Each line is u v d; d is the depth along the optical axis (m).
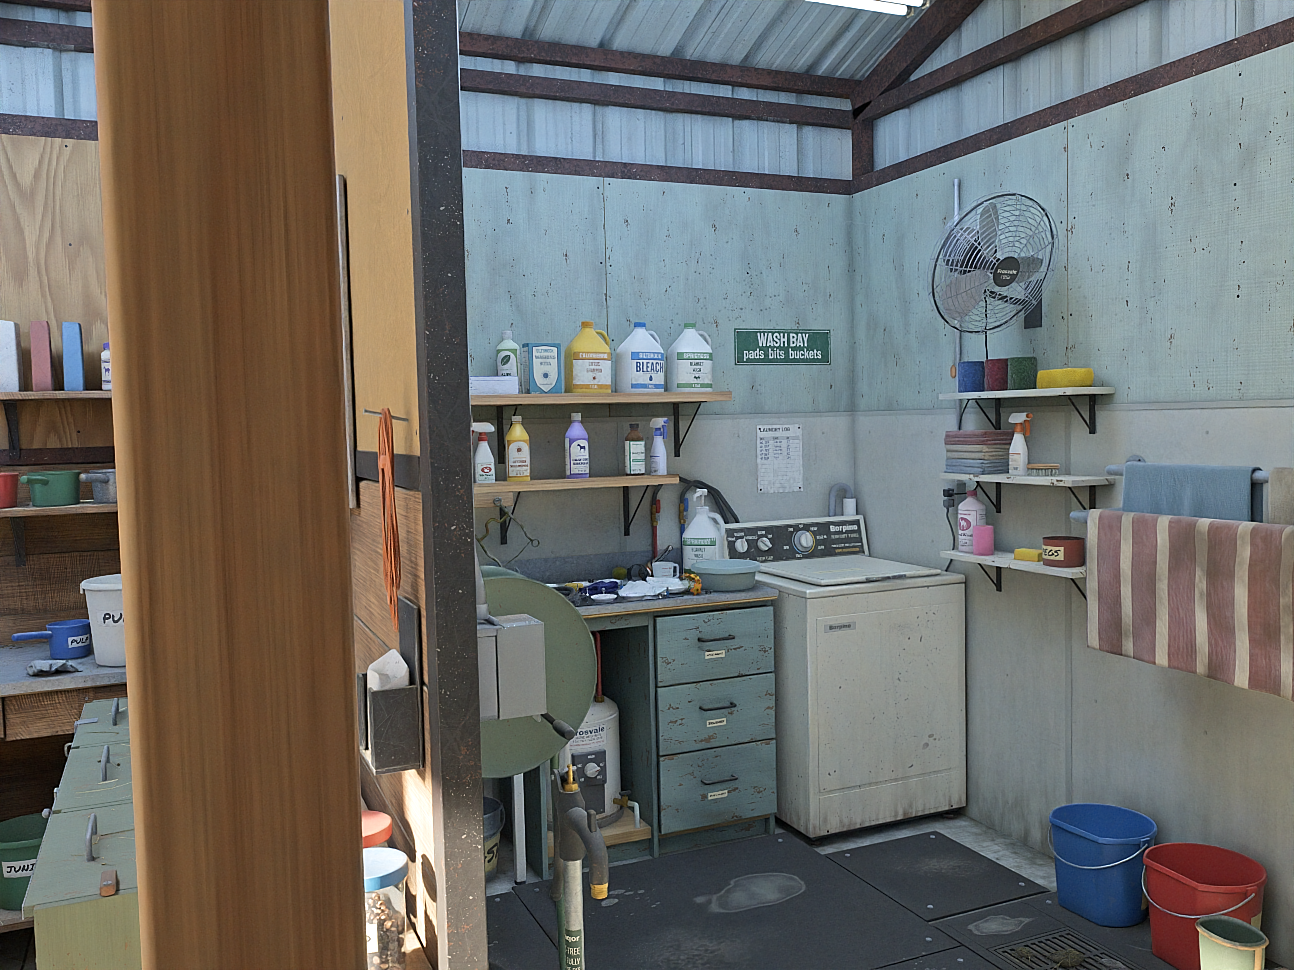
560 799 1.953
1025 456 3.599
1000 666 3.892
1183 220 3.121
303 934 0.196
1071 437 3.537
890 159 4.455
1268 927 2.969
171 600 0.185
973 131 3.999
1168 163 3.158
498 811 3.610
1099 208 3.397
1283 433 2.864
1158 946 2.977
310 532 0.194
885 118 4.466
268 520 0.191
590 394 3.850
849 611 3.824
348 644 0.198
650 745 3.743
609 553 4.231
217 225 0.185
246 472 0.189
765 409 4.494
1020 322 3.733
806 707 3.788
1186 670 2.841
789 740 3.905
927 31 4.110
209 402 0.186
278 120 0.189
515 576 2.425
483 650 1.575
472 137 4.020
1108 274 3.377
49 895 1.687
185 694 0.187
